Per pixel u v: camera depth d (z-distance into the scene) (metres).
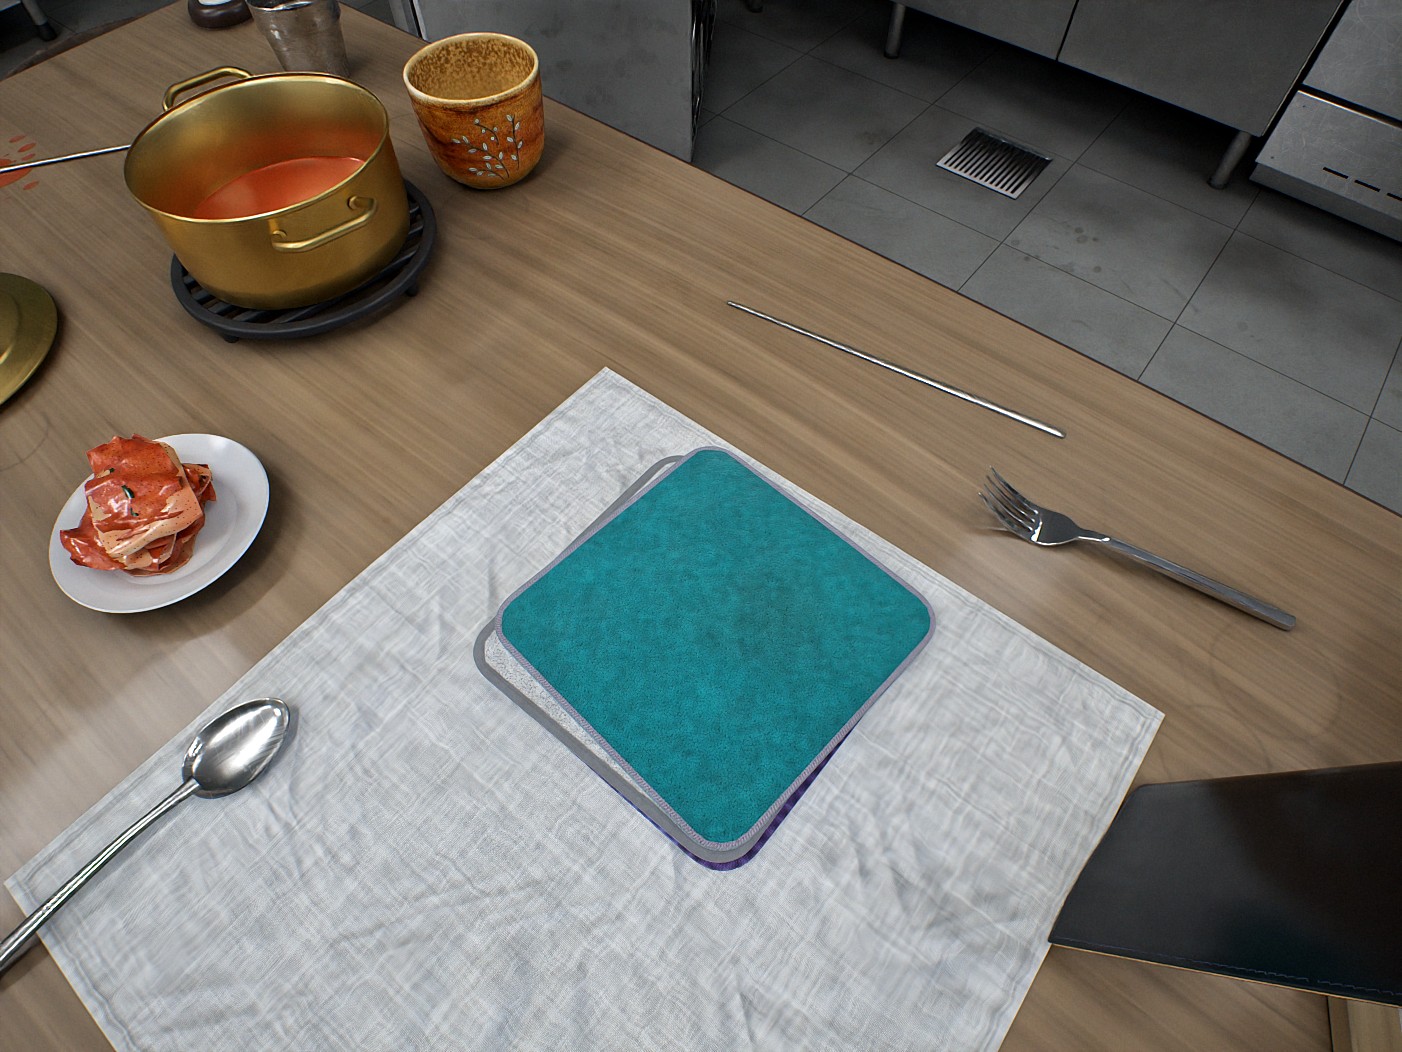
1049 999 0.344
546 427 0.513
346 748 0.401
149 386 0.532
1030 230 1.816
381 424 0.515
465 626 0.437
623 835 0.379
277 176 0.600
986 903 0.364
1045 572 0.459
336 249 0.518
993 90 2.135
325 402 0.524
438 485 0.489
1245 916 0.271
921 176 1.921
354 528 0.472
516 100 0.584
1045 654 0.430
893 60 2.213
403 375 0.537
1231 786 0.332
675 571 0.448
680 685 0.412
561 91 1.759
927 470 0.497
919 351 0.552
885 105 2.088
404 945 0.353
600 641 0.425
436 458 0.500
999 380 0.538
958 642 0.434
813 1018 0.339
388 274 0.592
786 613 0.434
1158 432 0.515
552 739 0.404
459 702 0.414
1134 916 0.317
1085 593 0.452
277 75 0.563
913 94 2.119
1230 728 0.409
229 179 0.594
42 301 0.562
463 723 0.408
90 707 0.411
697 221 0.626
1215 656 0.431
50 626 0.436
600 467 0.496
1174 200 1.885
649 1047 0.333
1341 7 1.592
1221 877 0.294
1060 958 0.352
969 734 0.407
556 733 0.400
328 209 0.497
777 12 2.357
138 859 0.371
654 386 0.533
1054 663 0.428
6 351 0.528
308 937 0.354
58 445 0.505
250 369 0.540
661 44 1.656
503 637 0.426
